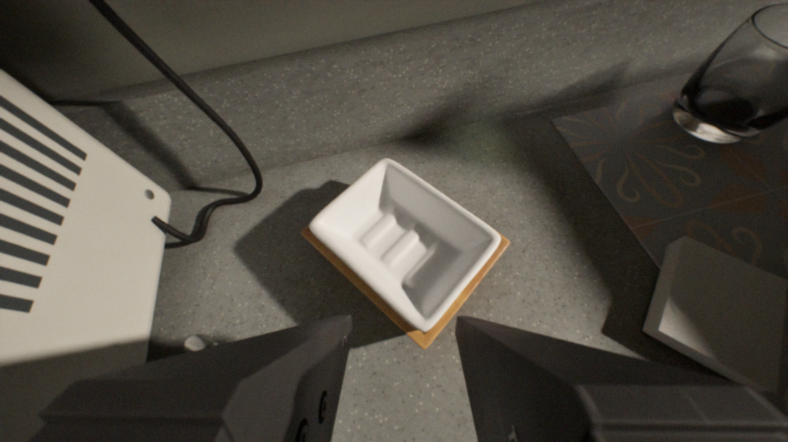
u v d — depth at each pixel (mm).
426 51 230
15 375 124
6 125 143
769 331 185
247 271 245
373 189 231
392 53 224
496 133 303
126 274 189
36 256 142
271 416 51
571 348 63
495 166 283
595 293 220
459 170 283
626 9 242
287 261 247
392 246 222
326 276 239
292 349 62
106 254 179
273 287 237
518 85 283
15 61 187
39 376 132
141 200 216
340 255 193
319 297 231
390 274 212
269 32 209
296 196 279
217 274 245
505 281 228
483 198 266
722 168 264
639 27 260
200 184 291
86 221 171
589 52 270
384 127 287
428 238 226
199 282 243
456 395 193
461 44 232
